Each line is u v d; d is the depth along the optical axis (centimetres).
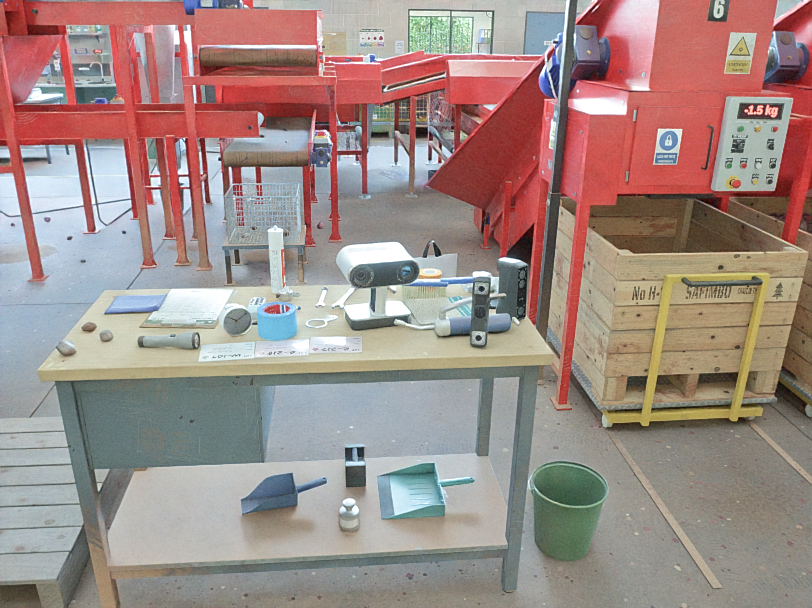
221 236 613.2
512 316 211.5
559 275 367.1
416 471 253.1
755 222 364.7
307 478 250.4
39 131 498.8
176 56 687.9
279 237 226.5
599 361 313.2
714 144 297.2
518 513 214.8
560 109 311.9
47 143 587.7
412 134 741.4
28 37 488.5
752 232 331.7
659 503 271.0
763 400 319.4
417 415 332.7
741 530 256.9
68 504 245.1
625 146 295.2
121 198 745.7
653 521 261.6
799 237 329.7
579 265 314.4
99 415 189.0
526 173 471.8
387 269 197.4
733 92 292.7
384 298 203.8
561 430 321.6
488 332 205.4
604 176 299.3
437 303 223.6
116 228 634.1
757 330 300.7
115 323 207.9
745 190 303.4
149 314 213.4
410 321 209.1
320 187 807.0
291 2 1135.9
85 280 503.0
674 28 284.1
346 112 730.1
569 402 346.0
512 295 209.6
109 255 558.8
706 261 290.8
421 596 225.7
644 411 311.3
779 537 253.2
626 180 299.4
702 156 298.5
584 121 296.6
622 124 291.5
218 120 508.8
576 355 343.2
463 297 228.2
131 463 195.7
